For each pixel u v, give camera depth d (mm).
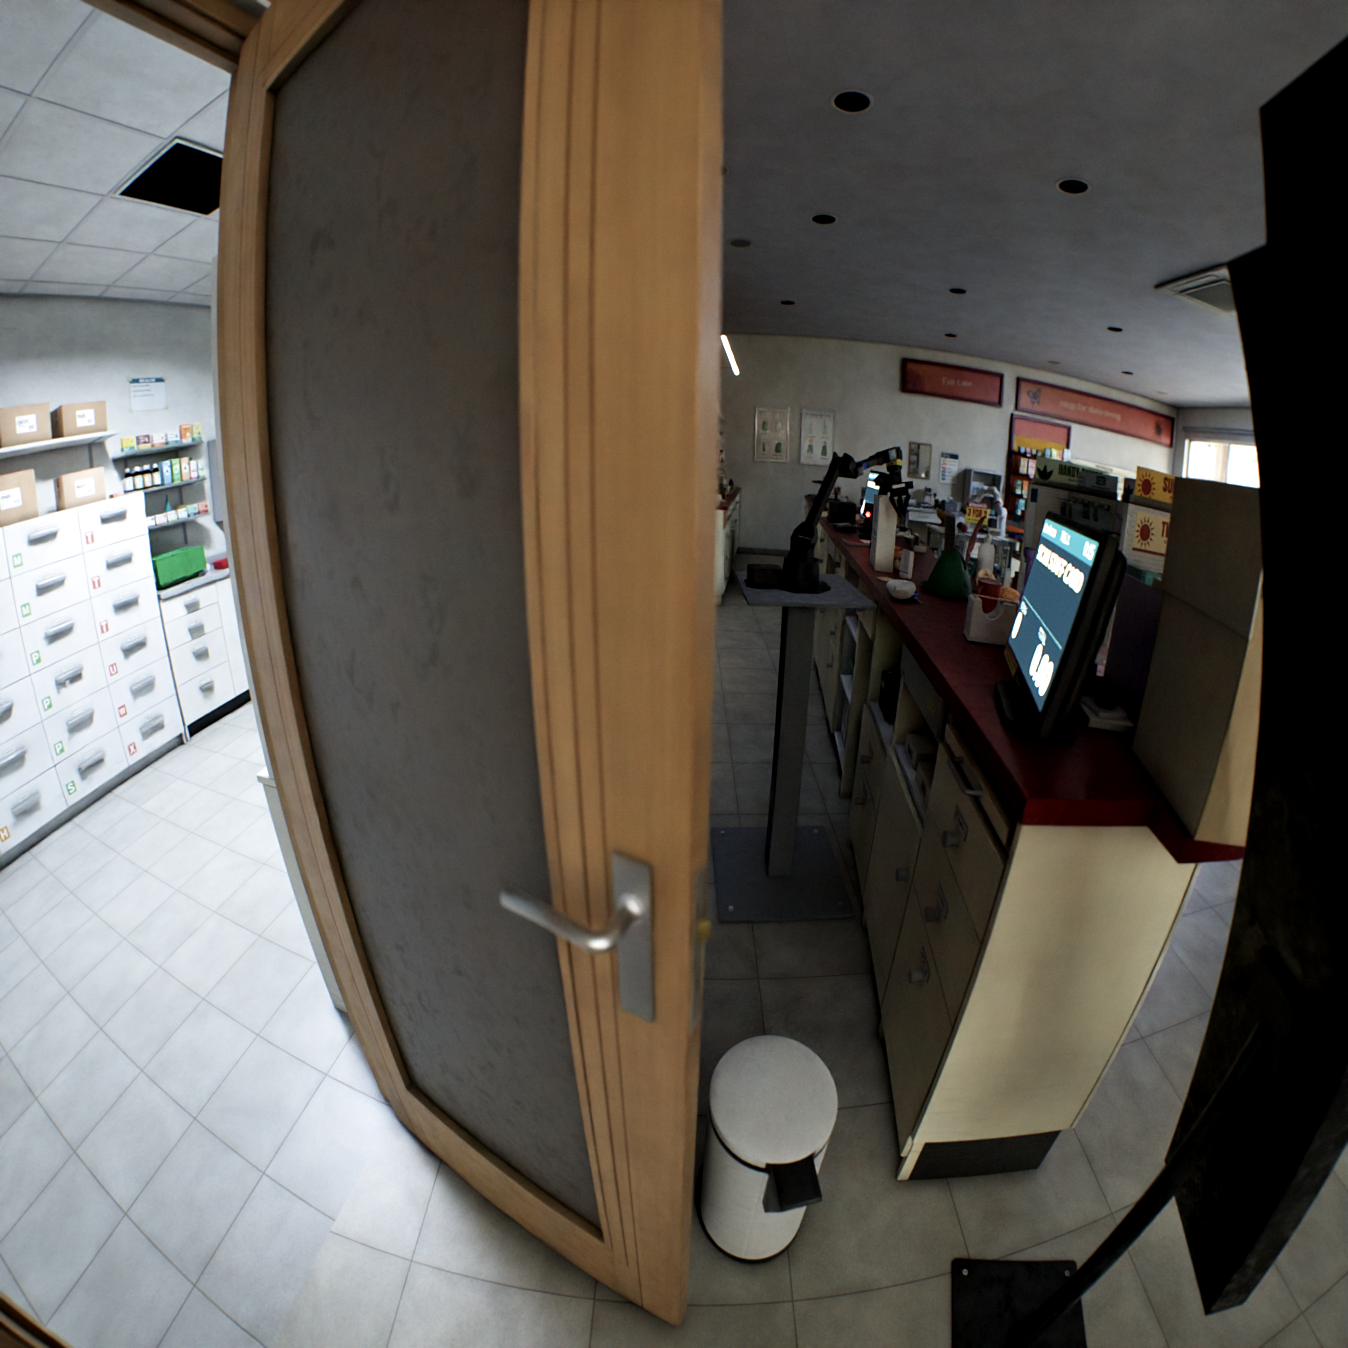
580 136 326
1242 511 496
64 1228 567
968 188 2645
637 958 508
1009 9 1187
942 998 994
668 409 358
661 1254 719
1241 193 1490
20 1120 701
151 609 2531
